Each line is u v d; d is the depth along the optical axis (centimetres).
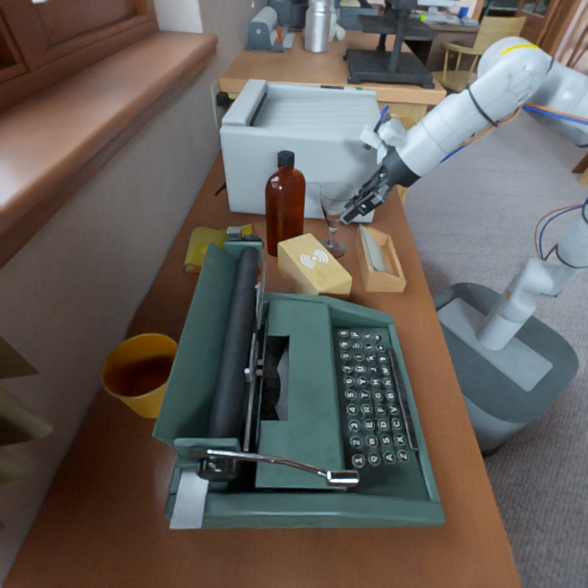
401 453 40.6
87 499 39.6
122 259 54.4
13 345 34.5
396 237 78.5
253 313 48.0
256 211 80.7
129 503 39.5
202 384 38.7
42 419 24.5
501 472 109.9
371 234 73.0
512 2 549.4
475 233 204.2
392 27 96.4
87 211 45.0
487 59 46.1
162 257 69.9
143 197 60.2
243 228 76.3
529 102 48.9
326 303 52.6
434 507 37.2
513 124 341.2
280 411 42.4
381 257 70.5
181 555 36.3
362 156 69.0
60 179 34.4
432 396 50.6
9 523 35.3
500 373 102.0
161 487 40.7
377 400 47.5
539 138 317.4
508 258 188.5
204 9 86.7
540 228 210.9
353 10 165.0
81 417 46.3
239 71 107.6
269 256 71.8
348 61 112.4
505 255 190.3
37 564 35.3
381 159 57.2
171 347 47.0
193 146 84.6
